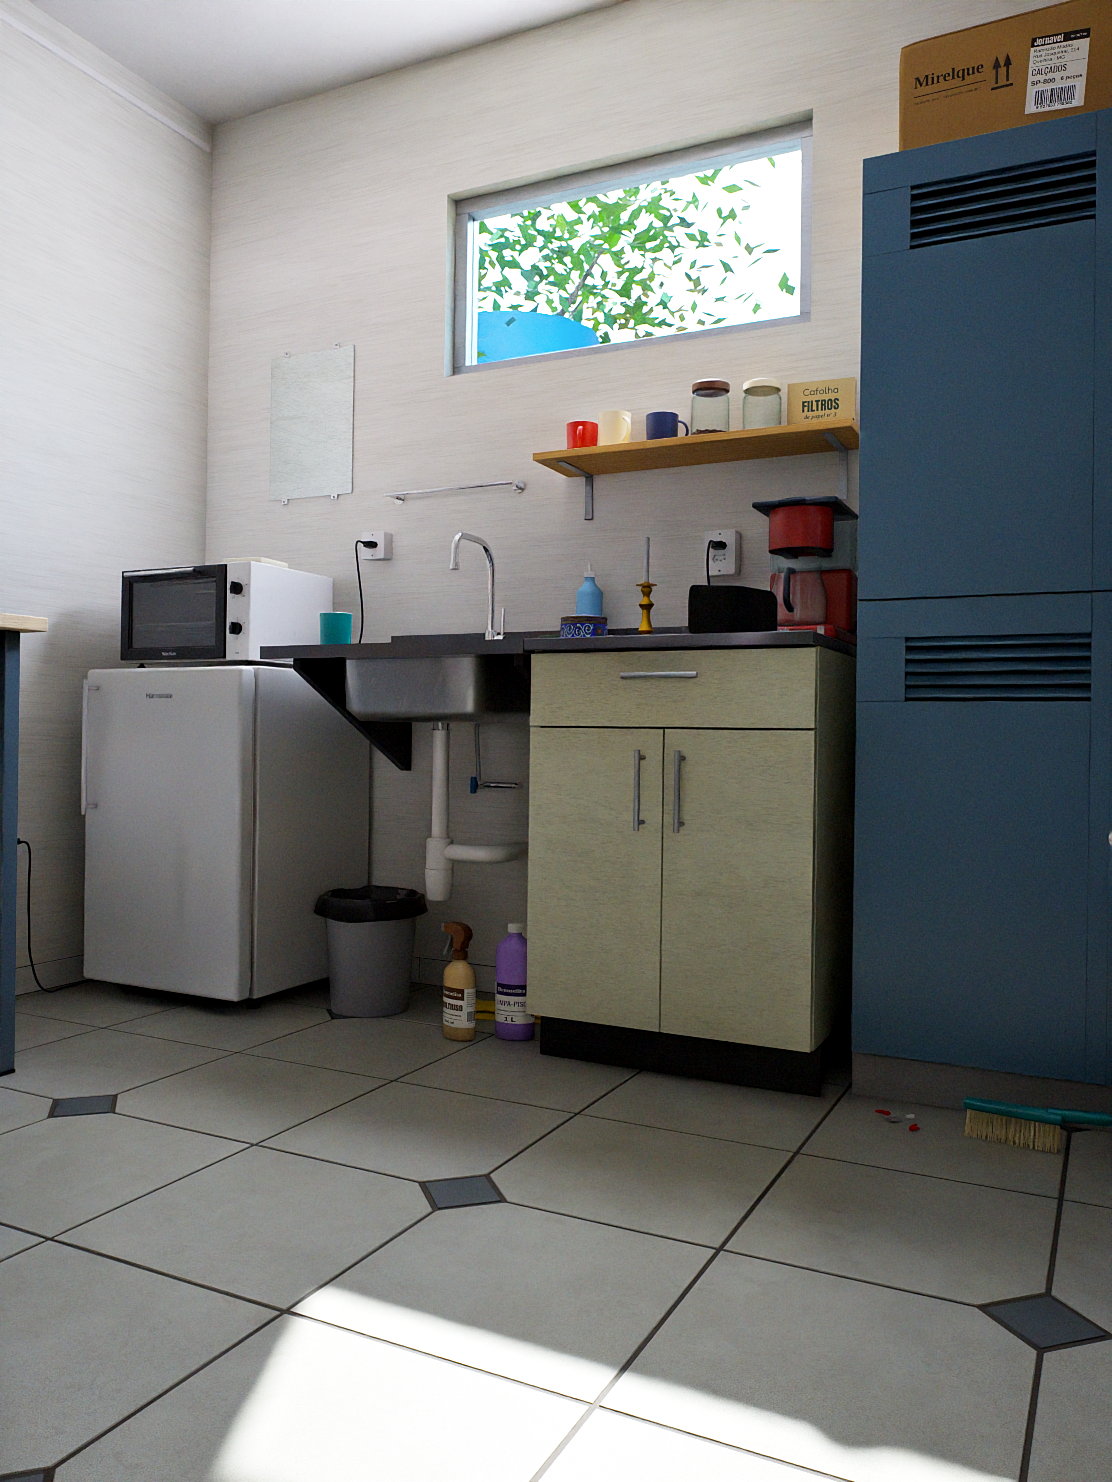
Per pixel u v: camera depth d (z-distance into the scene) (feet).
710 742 7.140
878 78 8.379
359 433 10.470
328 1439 3.556
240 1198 5.394
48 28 9.565
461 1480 3.369
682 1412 3.727
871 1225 5.193
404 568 10.234
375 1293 4.495
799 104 8.645
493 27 9.675
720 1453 3.514
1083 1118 6.087
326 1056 7.793
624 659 7.408
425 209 10.165
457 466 9.992
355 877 10.094
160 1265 4.701
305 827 9.466
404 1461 3.453
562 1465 3.445
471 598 9.916
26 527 9.451
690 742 7.200
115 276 10.248
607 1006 7.443
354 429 10.496
